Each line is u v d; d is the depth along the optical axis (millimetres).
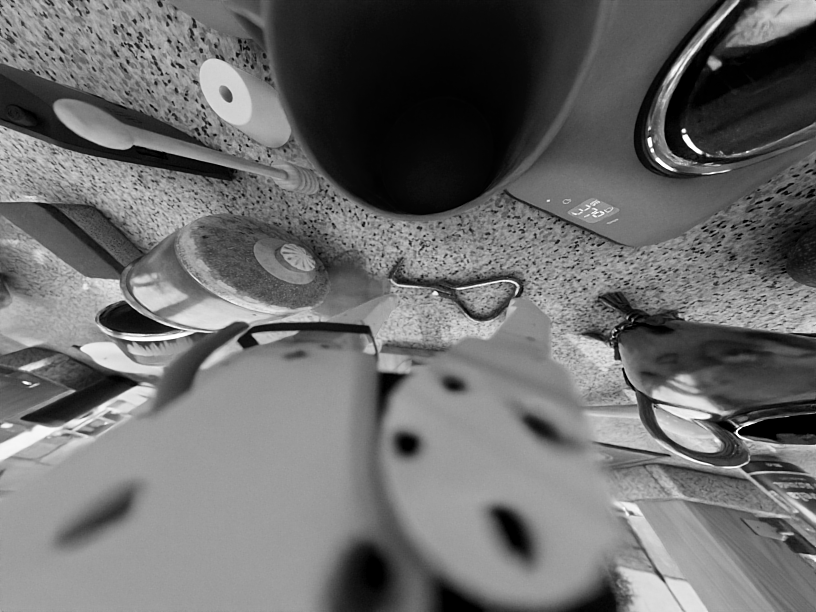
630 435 347
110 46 110
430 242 160
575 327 198
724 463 91
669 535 394
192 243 97
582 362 233
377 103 90
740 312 162
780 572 311
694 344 107
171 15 99
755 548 334
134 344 208
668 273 149
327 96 66
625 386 252
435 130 111
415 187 132
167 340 218
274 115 111
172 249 99
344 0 51
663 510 411
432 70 84
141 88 120
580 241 143
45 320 378
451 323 220
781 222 119
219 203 163
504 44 64
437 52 75
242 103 101
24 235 224
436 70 84
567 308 184
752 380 87
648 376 118
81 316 343
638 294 164
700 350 103
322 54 57
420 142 116
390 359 262
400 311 219
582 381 259
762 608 289
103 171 159
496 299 189
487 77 80
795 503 283
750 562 318
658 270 149
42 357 482
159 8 98
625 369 139
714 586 331
